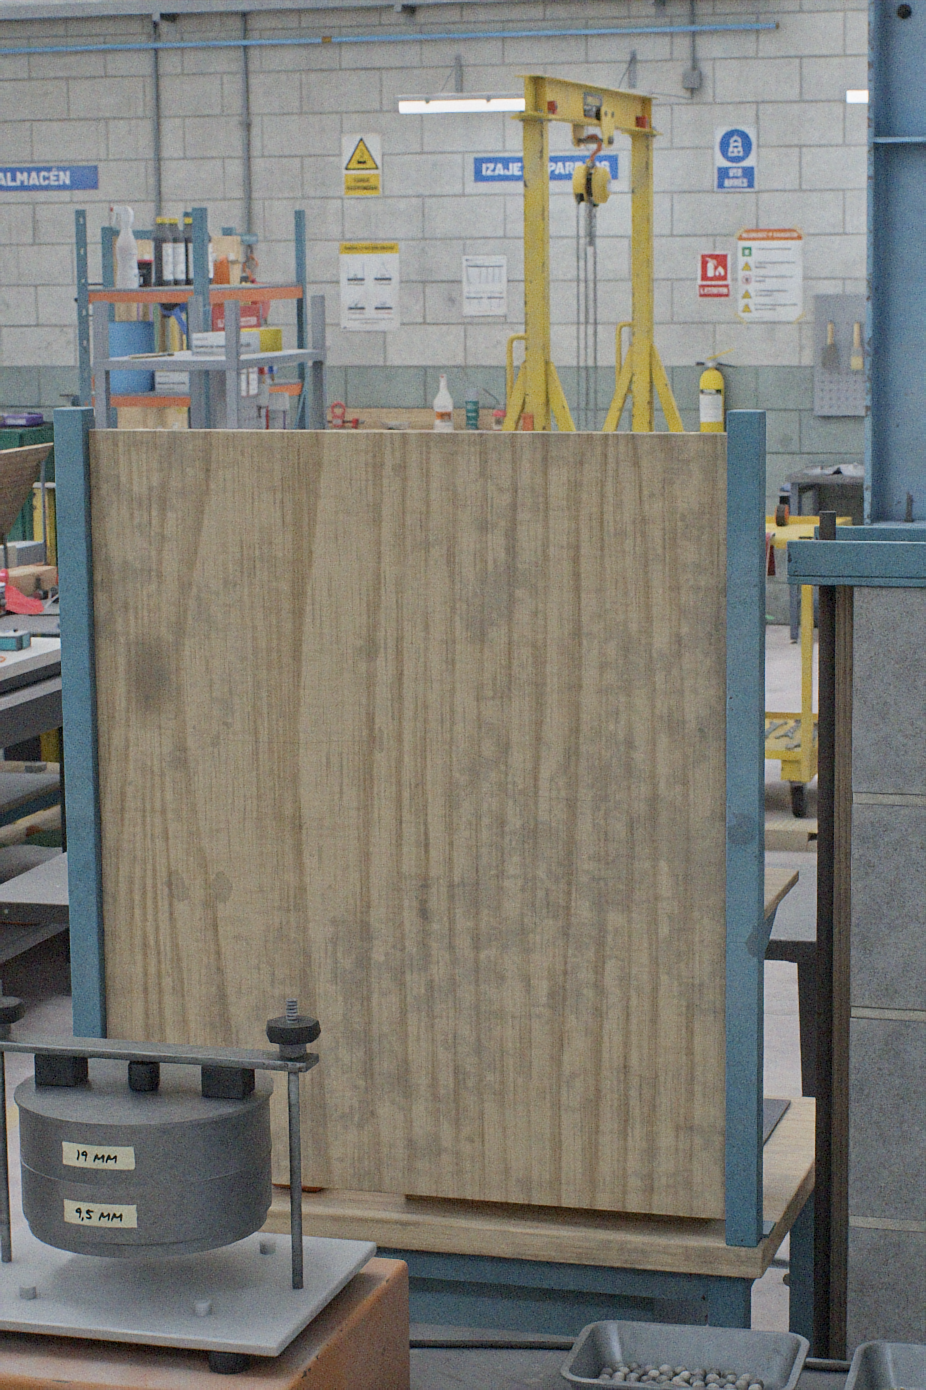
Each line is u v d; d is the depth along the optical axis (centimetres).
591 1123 277.9
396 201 1424.1
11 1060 663.8
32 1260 249.3
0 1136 247.1
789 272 1377.0
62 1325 234.5
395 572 275.3
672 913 272.7
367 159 1424.6
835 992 289.4
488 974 278.6
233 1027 286.6
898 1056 275.8
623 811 272.6
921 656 269.8
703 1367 263.1
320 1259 248.8
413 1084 282.3
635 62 1382.1
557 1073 278.1
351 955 282.1
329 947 282.6
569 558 270.5
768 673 1247.0
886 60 982.1
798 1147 304.3
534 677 273.1
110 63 1453.8
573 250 1403.7
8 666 675.5
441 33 1401.3
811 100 1363.0
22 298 1484.7
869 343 983.6
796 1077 643.3
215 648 281.4
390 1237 283.9
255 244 1446.8
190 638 281.9
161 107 1449.9
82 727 285.1
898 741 271.5
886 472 1002.0
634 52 1381.6
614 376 1407.1
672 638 269.0
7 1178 247.9
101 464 281.9
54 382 1486.5
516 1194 281.0
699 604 267.8
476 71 1404.0
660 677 269.8
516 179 1406.0
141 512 281.4
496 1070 279.7
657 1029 274.8
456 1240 282.1
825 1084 284.7
